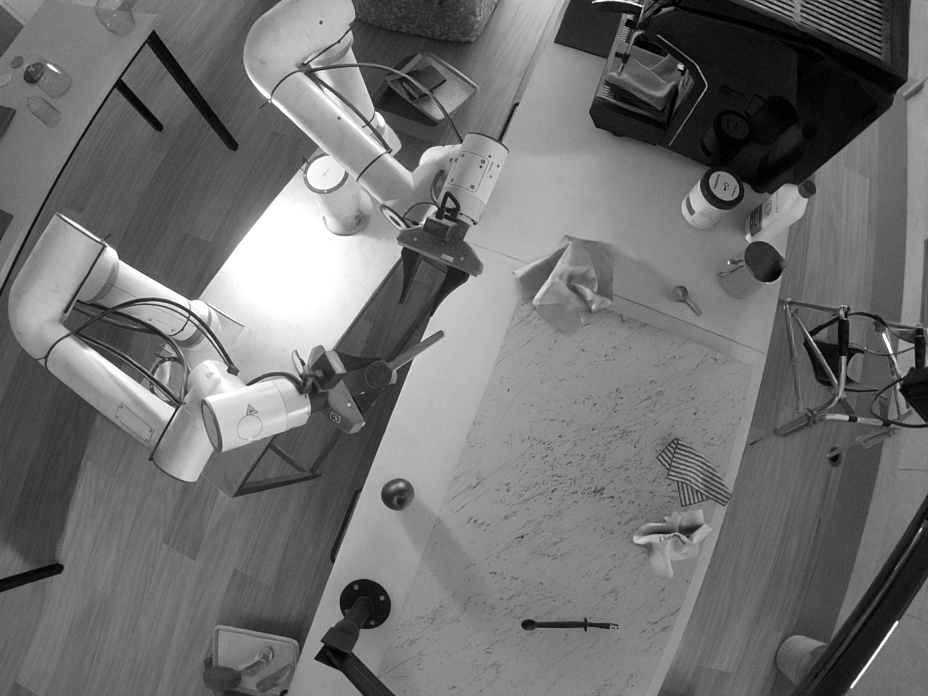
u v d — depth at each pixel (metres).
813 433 1.965
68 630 1.788
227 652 1.662
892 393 1.990
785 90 0.831
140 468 1.954
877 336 2.053
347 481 1.948
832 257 2.137
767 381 2.016
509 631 1.008
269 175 2.234
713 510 1.056
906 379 0.658
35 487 1.926
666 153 1.245
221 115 2.318
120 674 1.752
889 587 0.423
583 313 1.151
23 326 0.648
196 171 2.250
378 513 1.066
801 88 0.807
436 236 0.791
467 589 1.028
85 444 1.973
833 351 1.761
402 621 1.013
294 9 0.730
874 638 0.404
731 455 1.084
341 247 1.307
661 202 1.215
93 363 0.678
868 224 2.177
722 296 1.163
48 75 1.358
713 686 1.747
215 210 2.201
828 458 1.897
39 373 2.043
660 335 1.141
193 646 1.793
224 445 0.614
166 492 1.933
